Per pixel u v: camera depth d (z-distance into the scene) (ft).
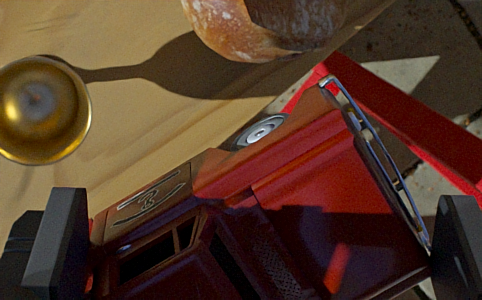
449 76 4.632
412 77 4.591
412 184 4.760
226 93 1.786
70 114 1.597
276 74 1.797
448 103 4.673
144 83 1.746
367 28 4.469
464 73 4.645
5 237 1.772
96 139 1.756
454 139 2.883
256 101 1.804
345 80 3.768
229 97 1.790
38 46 1.684
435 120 3.039
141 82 1.744
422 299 4.976
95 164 1.770
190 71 1.758
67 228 0.606
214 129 1.801
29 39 1.677
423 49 4.562
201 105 1.782
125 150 1.775
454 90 4.660
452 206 0.640
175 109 1.773
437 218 0.669
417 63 4.576
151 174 1.799
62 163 1.755
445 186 4.806
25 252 0.606
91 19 1.691
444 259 0.645
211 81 1.773
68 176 1.765
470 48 4.615
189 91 1.769
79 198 0.637
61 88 1.600
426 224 4.844
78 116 1.558
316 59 1.806
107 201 1.796
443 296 0.645
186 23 1.731
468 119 4.725
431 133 3.010
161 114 1.770
